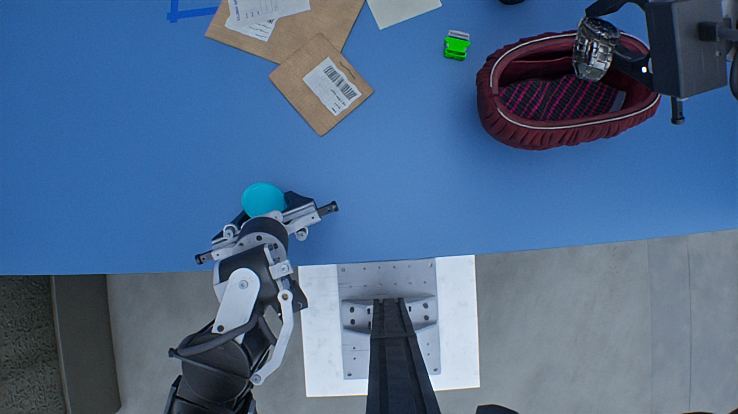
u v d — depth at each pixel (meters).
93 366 1.235
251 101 0.649
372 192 0.639
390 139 0.644
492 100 0.517
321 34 0.646
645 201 0.635
